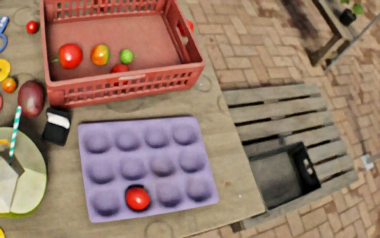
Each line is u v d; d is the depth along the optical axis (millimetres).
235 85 2052
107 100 744
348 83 2536
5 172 430
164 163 721
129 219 626
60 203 591
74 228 574
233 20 2416
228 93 1805
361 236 1728
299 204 1559
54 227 559
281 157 1675
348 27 2189
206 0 2446
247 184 765
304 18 2838
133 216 605
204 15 2333
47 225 555
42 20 678
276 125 1798
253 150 1651
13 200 445
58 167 631
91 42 828
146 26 926
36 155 532
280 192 1552
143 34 905
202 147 746
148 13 943
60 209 584
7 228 516
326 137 1890
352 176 1793
